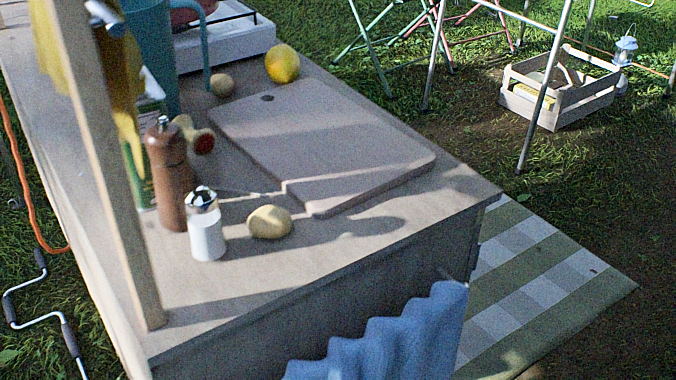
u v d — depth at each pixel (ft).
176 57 3.103
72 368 4.800
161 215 2.177
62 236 6.108
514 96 8.138
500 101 8.385
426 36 10.432
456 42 9.382
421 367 2.411
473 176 2.514
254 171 2.534
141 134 2.119
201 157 2.618
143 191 2.254
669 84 8.497
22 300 5.389
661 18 11.320
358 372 2.223
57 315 5.204
